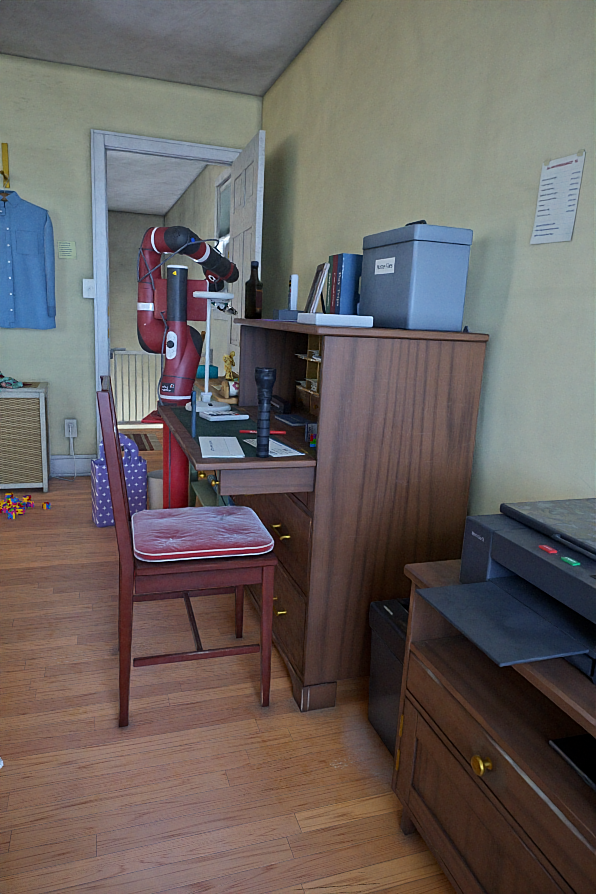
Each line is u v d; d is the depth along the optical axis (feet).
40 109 11.414
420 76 6.623
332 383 5.047
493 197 5.475
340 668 5.716
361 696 5.954
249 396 7.907
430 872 4.083
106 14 9.344
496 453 5.517
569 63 4.575
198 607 7.570
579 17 4.471
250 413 7.357
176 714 5.549
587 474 4.501
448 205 6.164
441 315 5.295
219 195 17.140
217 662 6.405
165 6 9.005
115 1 8.929
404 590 5.746
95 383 12.820
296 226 10.708
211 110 12.343
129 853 4.110
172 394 8.097
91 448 13.091
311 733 5.389
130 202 26.167
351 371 5.076
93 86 11.601
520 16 5.078
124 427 31.067
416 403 5.338
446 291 5.259
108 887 3.861
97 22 9.624
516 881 3.117
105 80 11.641
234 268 9.129
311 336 7.571
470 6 5.734
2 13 9.476
